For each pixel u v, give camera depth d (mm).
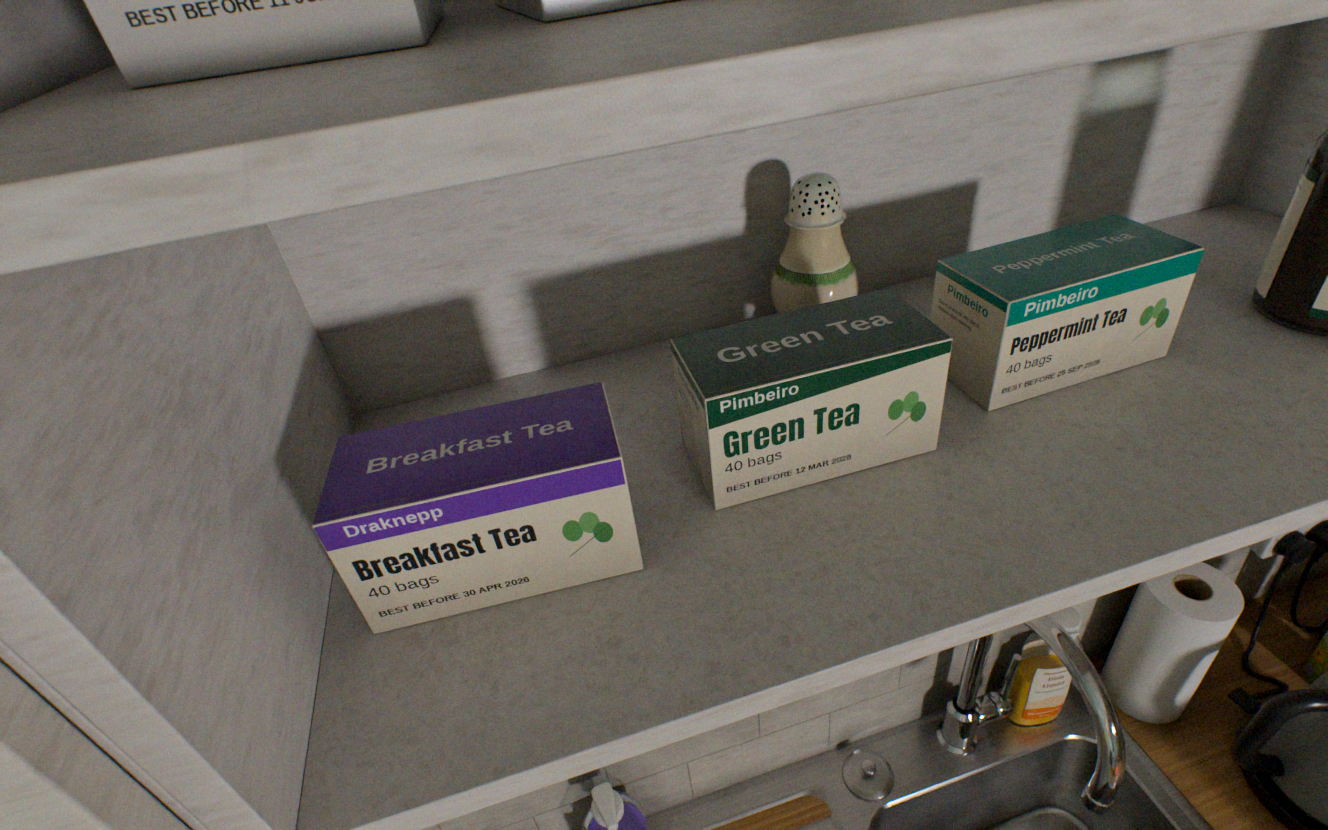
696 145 464
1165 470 371
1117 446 389
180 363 274
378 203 429
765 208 503
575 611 338
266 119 152
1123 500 357
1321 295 435
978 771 943
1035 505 361
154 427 244
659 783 903
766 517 375
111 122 170
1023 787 1003
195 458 266
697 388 348
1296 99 561
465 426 342
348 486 314
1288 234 444
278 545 319
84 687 195
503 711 299
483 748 287
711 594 337
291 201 143
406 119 141
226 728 240
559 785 840
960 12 166
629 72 150
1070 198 575
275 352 377
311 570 349
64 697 195
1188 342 462
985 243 575
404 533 308
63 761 191
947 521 359
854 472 396
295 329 419
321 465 403
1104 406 418
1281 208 592
